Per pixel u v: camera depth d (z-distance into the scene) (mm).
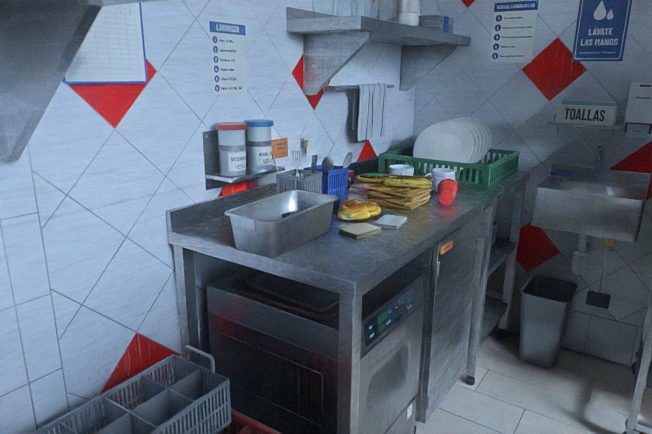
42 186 1129
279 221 1192
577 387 2202
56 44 832
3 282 1094
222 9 1478
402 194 1669
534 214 2144
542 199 2111
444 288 1734
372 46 2224
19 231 1104
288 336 1361
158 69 1331
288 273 1205
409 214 1637
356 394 1216
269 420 1484
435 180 1940
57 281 1195
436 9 2391
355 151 2252
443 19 2192
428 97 2637
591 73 2196
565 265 2437
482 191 1977
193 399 1309
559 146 2333
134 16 1233
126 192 1311
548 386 2206
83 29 802
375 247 1321
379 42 2233
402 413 1640
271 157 1627
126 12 1214
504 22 2343
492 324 2334
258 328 1422
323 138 2024
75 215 1205
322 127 2006
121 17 1205
